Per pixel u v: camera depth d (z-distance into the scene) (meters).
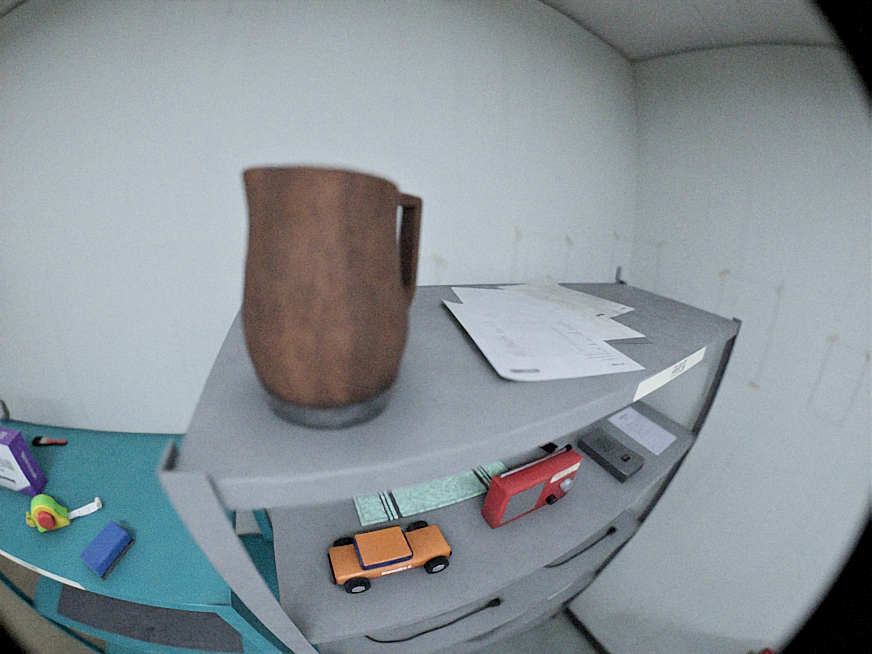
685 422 0.730
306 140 0.538
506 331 0.425
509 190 0.718
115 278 0.466
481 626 0.521
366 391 0.207
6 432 0.222
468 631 0.509
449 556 0.421
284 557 0.390
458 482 0.597
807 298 0.331
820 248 0.274
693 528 0.582
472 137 0.648
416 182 0.637
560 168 0.754
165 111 0.415
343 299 0.181
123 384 0.519
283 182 0.165
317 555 0.406
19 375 0.376
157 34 0.340
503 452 0.220
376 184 0.181
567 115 0.716
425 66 0.562
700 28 0.364
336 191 0.168
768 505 0.334
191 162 0.470
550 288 0.756
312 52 0.480
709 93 0.506
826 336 0.263
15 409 0.374
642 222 0.900
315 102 0.519
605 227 0.879
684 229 0.738
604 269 0.928
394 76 0.550
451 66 0.579
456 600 0.334
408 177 0.628
